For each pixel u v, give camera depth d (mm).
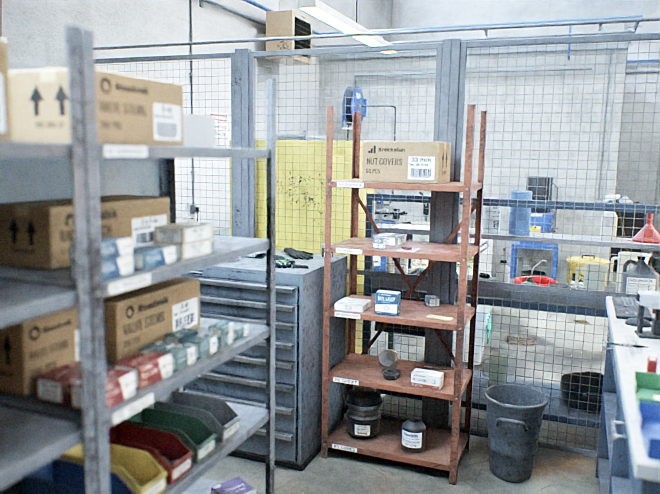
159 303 2041
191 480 1865
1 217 1663
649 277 3348
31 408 1539
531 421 3326
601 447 3456
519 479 3407
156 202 1985
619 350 2422
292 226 4244
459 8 11106
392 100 8295
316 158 4116
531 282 3871
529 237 3737
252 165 4109
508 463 3392
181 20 5649
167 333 2015
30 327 1604
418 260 7827
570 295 3658
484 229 3906
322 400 3608
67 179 1942
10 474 1246
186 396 2236
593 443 3907
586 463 3649
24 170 1789
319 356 3605
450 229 3680
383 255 3367
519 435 3332
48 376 1582
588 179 7552
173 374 1789
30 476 1646
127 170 2196
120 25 4922
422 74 8058
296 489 3310
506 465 3400
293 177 4194
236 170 4147
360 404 3625
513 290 3773
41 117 1566
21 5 4056
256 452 3533
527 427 3328
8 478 1242
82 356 1398
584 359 5533
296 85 7981
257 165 4280
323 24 8646
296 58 6838
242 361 3448
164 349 1872
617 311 2979
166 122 1755
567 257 7755
